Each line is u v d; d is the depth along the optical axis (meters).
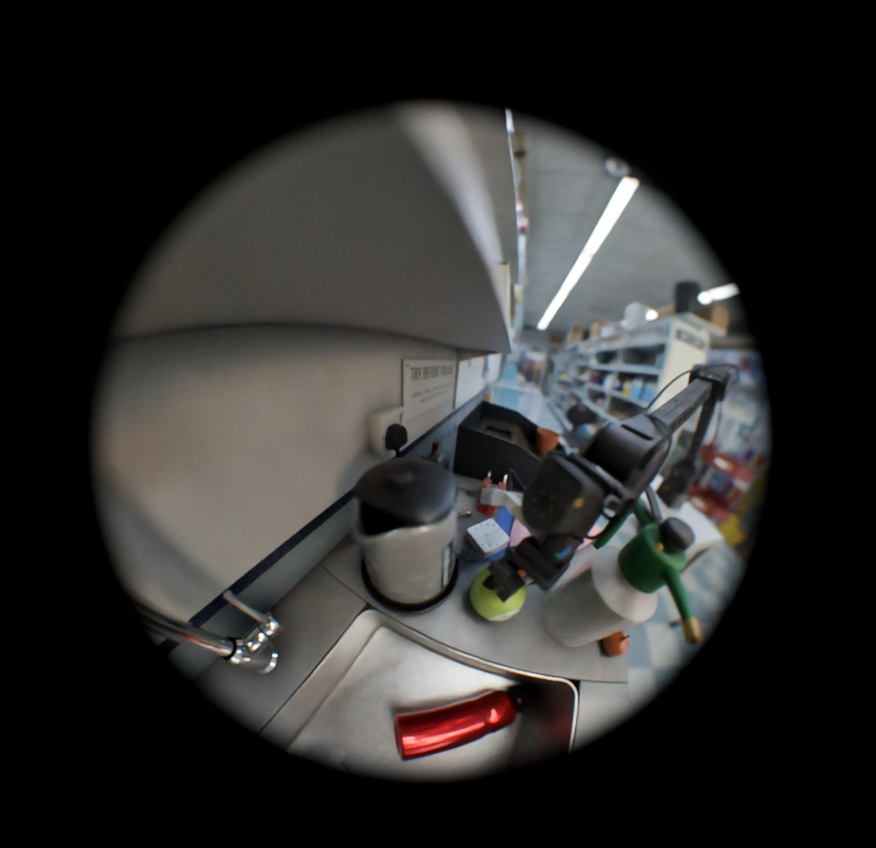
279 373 0.167
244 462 0.149
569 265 1.790
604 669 0.086
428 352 0.490
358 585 0.250
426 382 0.511
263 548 0.174
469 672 0.198
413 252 0.054
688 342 0.591
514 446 0.458
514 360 8.126
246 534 0.152
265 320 0.118
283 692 0.071
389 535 0.141
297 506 0.227
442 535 0.169
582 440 1.837
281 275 0.054
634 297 1.735
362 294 0.104
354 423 0.309
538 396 7.646
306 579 0.238
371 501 0.169
